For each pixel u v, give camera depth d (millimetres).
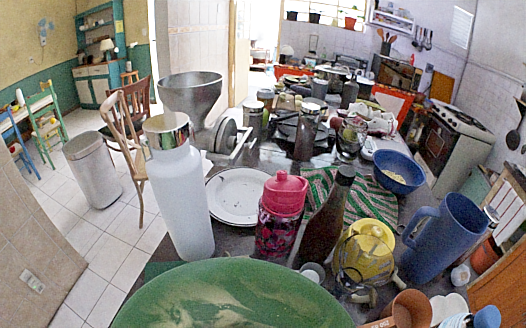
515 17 645
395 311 281
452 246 243
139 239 1314
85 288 935
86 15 2338
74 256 957
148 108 1702
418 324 235
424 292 302
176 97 333
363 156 677
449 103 1975
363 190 526
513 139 962
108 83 2772
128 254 1205
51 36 2225
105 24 2456
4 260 475
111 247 1221
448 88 1924
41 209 734
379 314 284
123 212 1486
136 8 2379
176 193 251
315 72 1309
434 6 1465
